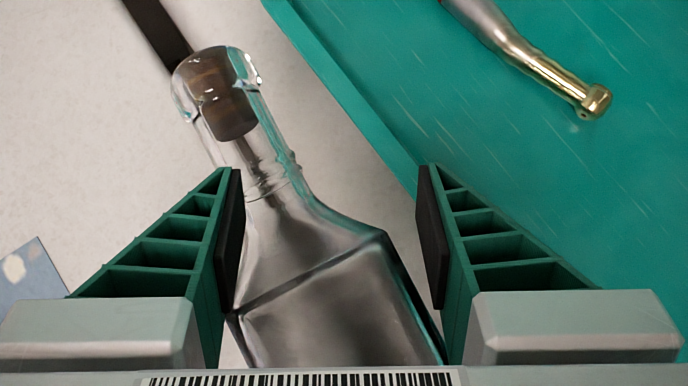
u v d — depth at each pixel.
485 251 0.117
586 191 0.241
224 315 0.131
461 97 0.253
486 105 0.252
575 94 0.239
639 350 0.088
